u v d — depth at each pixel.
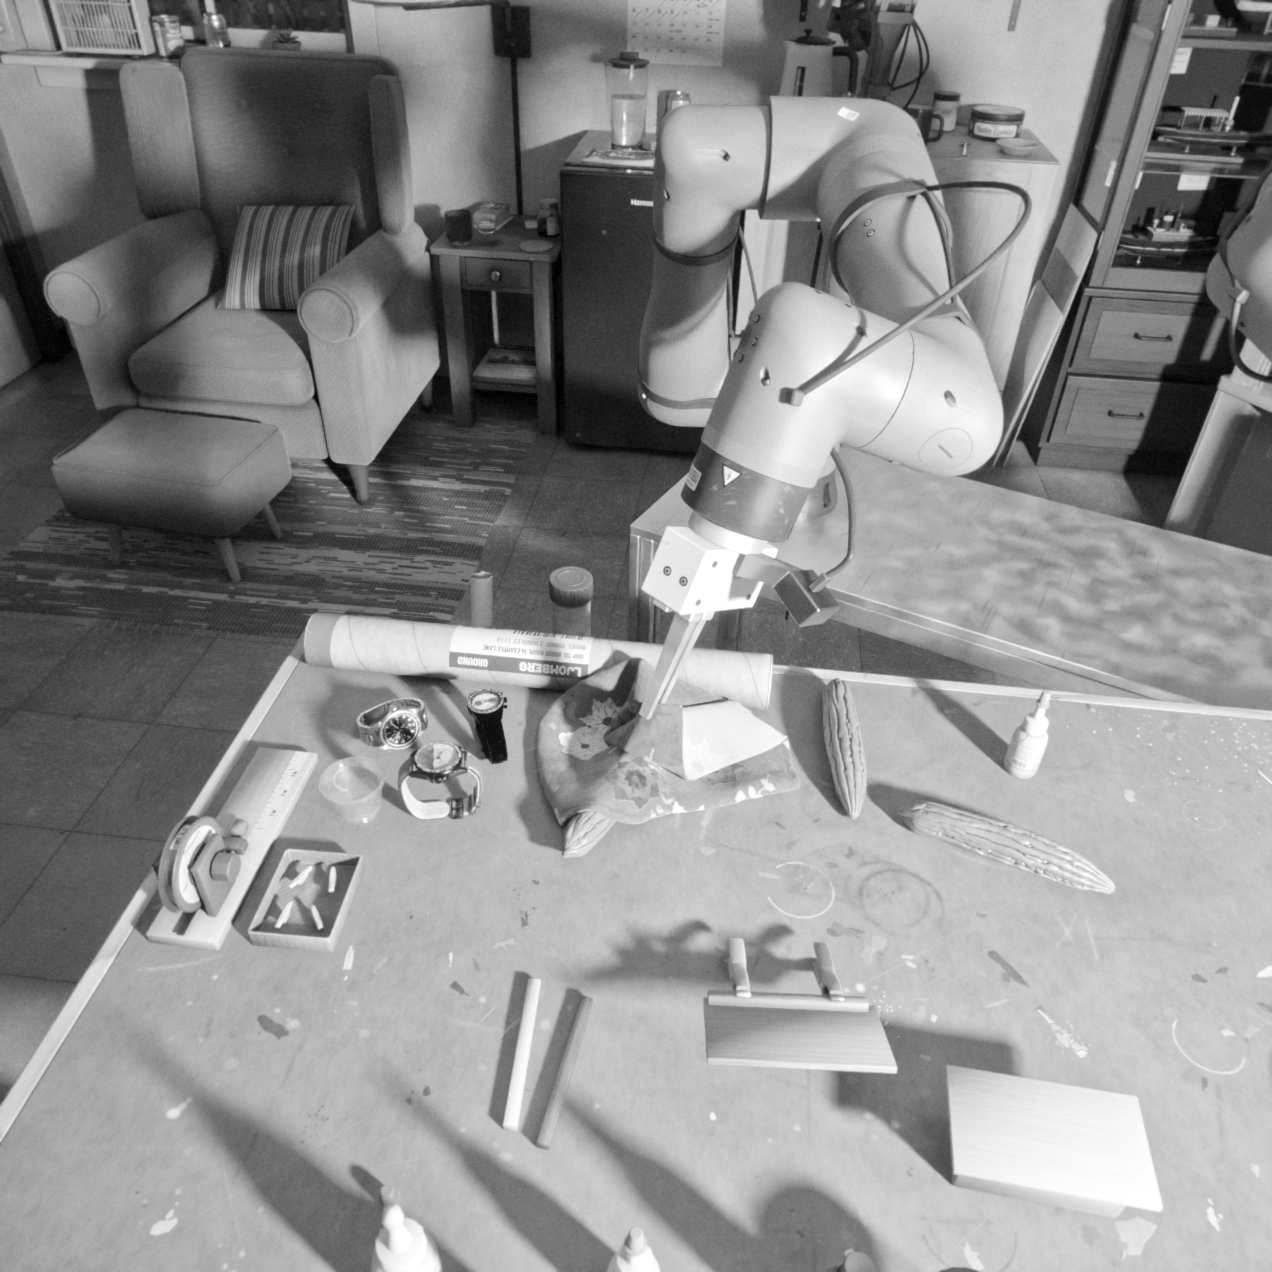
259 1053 0.761
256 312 2.891
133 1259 0.648
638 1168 0.702
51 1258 0.647
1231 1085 0.762
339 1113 0.727
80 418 3.291
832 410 0.787
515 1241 0.662
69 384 3.497
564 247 2.788
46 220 3.468
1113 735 1.070
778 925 0.866
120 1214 0.669
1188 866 0.930
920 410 0.796
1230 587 1.437
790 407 0.777
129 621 2.432
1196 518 2.724
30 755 2.066
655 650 1.069
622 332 2.914
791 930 0.863
